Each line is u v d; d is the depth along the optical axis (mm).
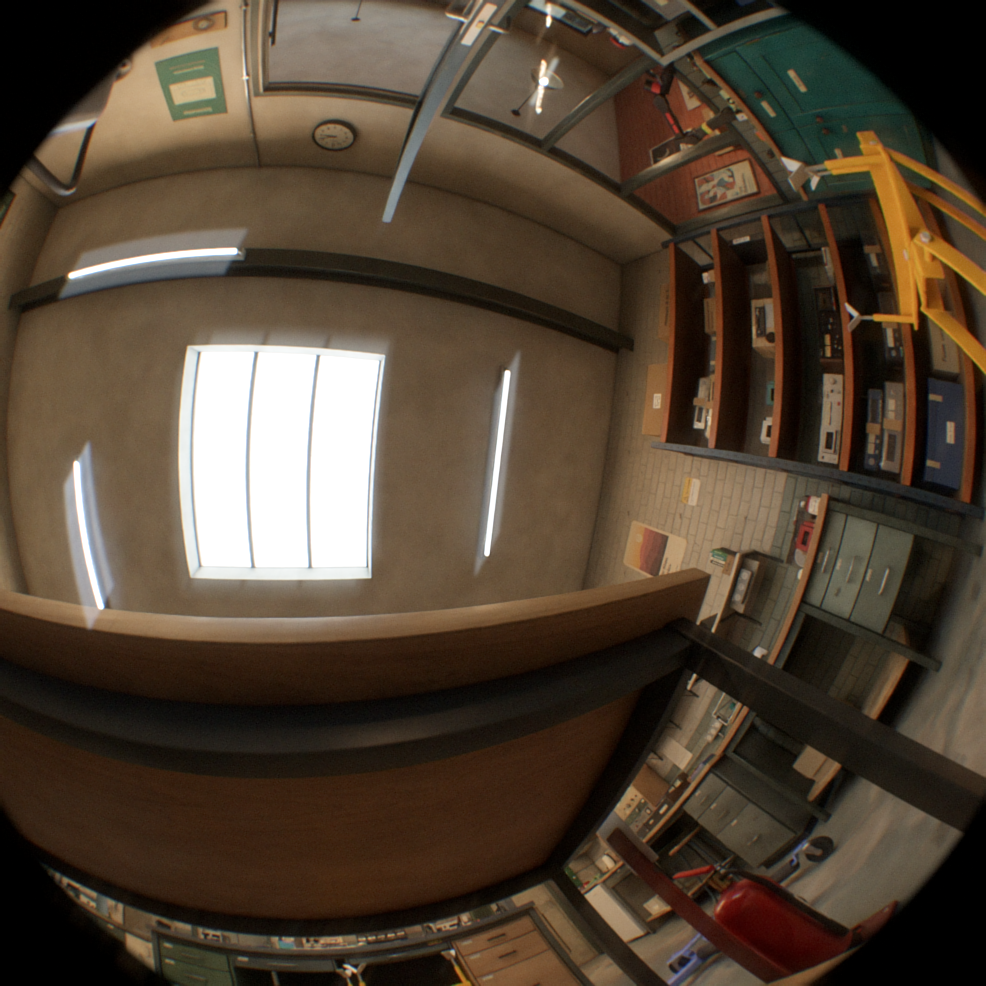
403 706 203
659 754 2175
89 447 1167
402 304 1992
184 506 1674
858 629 770
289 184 1360
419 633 210
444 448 2371
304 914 235
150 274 1092
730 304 1525
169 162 704
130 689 119
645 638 320
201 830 147
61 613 93
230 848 164
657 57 314
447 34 1063
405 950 588
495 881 429
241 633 165
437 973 596
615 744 390
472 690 230
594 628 287
